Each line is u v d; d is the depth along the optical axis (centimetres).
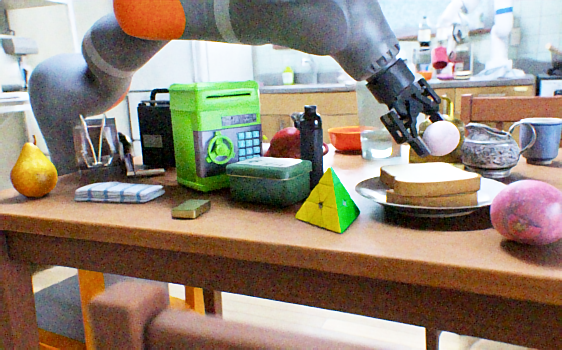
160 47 112.6
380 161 104.8
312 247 56.3
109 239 69.3
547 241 51.9
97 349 23.8
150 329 22.9
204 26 91.2
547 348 52.6
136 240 67.2
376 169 96.8
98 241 77.3
